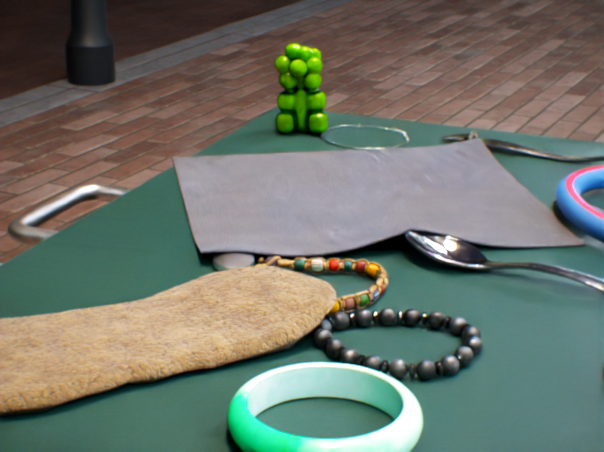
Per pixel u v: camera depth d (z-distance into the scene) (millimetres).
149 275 603
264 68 4164
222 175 749
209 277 564
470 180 744
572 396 489
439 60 4308
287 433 460
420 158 786
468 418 471
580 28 4887
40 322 530
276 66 827
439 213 687
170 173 757
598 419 471
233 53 4386
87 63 3878
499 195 718
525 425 467
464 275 606
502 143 805
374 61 4279
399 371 498
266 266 604
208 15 5074
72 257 625
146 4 5306
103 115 3568
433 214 686
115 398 484
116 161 3143
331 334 527
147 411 475
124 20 4954
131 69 4134
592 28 4893
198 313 535
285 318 528
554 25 4947
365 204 701
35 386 475
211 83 3956
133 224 671
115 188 737
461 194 719
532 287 592
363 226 667
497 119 3563
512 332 544
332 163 774
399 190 725
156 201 707
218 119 3540
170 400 483
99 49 3874
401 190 725
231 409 452
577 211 654
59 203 715
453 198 712
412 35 4725
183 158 782
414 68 4181
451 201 707
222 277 562
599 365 515
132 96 3789
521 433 461
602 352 526
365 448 426
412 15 5132
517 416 473
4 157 3171
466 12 5198
